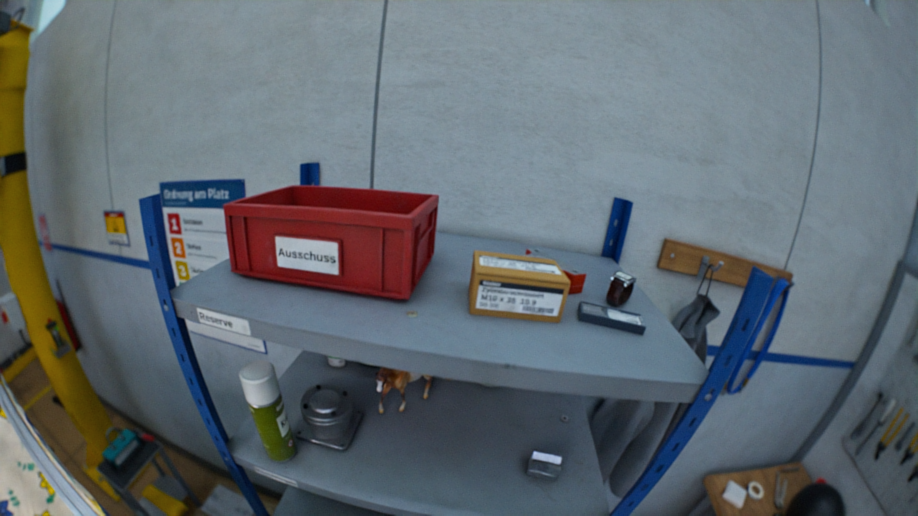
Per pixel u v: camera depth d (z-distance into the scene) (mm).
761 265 672
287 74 682
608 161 674
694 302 716
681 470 1057
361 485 544
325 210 403
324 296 445
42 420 1352
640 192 688
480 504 530
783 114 501
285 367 1089
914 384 342
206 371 1202
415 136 720
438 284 515
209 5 592
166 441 1673
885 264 526
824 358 744
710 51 498
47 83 698
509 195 746
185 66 681
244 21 619
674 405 773
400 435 670
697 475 1065
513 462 624
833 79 384
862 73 315
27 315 804
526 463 622
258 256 454
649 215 706
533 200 742
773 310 728
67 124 796
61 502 488
